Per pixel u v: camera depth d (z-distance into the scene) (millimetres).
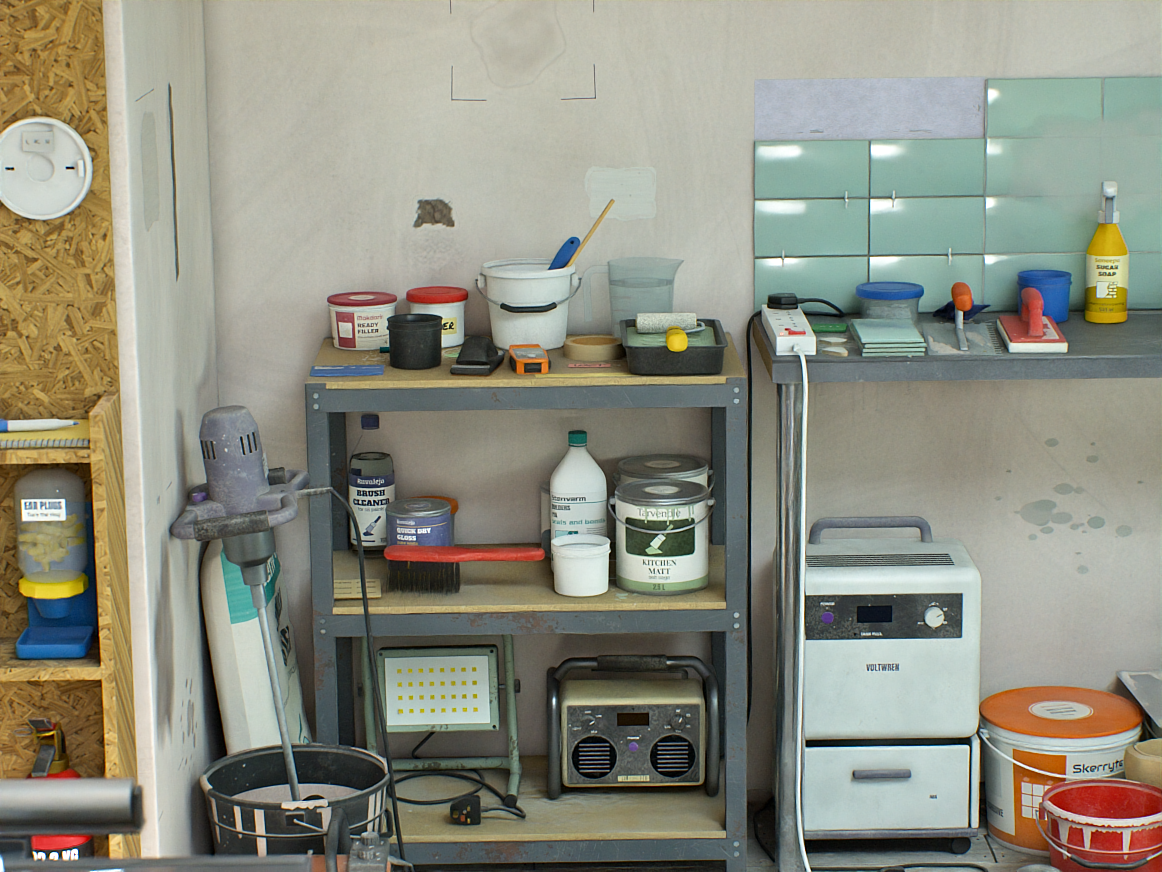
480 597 4784
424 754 5228
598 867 4944
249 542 4497
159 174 4345
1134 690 5063
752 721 5222
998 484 5135
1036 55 4976
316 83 4972
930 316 5027
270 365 5075
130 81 4055
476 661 4968
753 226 5033
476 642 5185
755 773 5243
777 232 5027
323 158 4999
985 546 5159
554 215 5025
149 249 4225
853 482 5131
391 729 4983
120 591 4060
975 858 4965
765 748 5233
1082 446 5122
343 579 4910
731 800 4810
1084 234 5034
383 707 4981
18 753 4182
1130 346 4717
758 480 5129
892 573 4855
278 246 5031
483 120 4989
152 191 4241
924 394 5099
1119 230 4929
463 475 5120
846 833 4943
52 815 2844
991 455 5124
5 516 4108
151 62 4274
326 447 4676
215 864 2765
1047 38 4971
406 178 5008
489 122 4990
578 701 4948
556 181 5013
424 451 5110
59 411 4076
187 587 4611
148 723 4187
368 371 4719
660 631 4745
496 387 4657
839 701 4893
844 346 4748
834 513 5143
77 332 4053
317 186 5009
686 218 5029
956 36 4968
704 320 4907
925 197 5026
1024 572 5170
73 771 4091
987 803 5058
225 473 4469
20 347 4057
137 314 4090
